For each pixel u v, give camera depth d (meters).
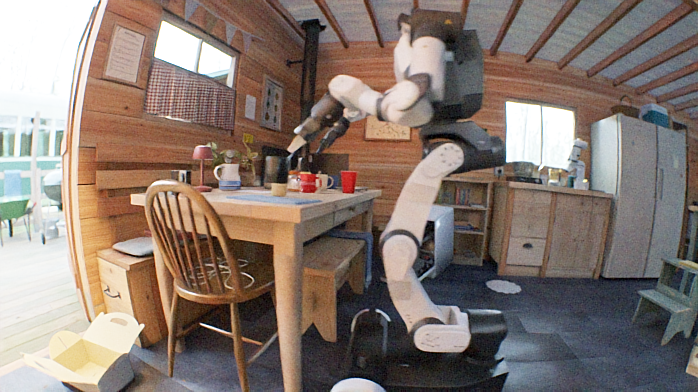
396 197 3.110
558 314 1.493
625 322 1.192
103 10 0.792
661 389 0.531
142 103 1.215
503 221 2.375
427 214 0.889
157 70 1.262
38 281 1.228
